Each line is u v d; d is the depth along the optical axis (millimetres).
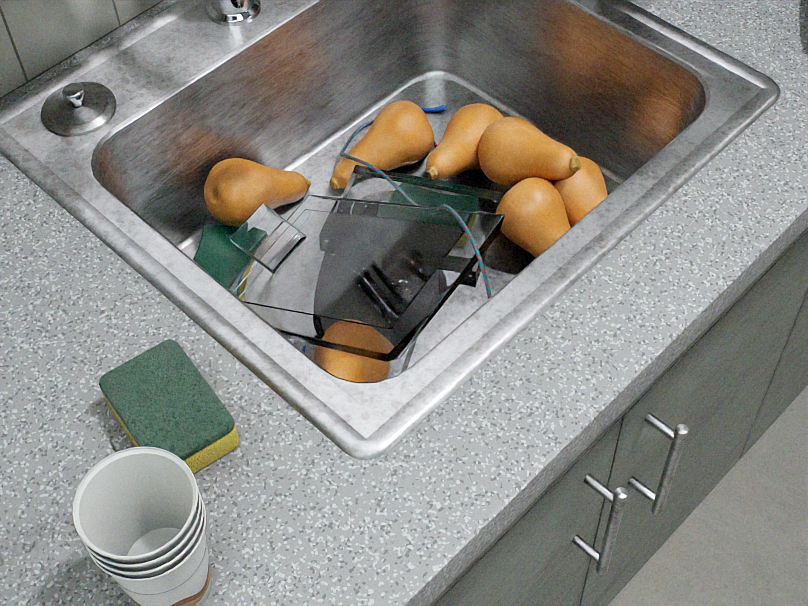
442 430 850
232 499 821
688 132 1025
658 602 1716
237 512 815
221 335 903
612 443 1096
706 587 1728
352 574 784
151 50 1110
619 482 1207
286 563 791
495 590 1082
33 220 986
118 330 913
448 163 1158
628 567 1514
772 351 1414
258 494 823
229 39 1117
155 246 962
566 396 865
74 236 974
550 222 1108
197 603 763
